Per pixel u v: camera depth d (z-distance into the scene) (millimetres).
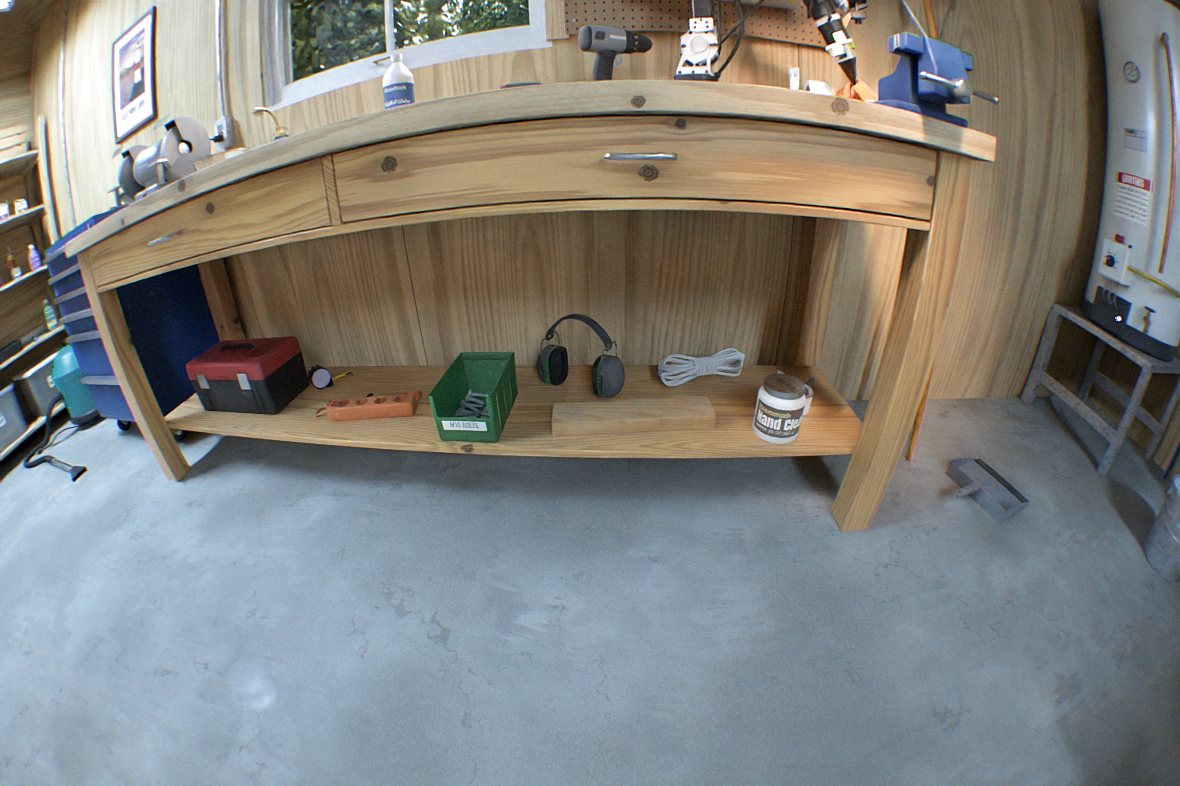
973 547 772
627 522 1009
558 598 826
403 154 606
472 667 685
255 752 459
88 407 1393
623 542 954
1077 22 525
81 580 657
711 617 760
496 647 725
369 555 920
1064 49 623
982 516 848
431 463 1236
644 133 569
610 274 1304
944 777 359
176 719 454
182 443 1322
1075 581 564
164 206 620
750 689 614
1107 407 1089
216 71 999
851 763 448
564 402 1129
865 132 516
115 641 547
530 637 746
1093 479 821
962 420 1241
